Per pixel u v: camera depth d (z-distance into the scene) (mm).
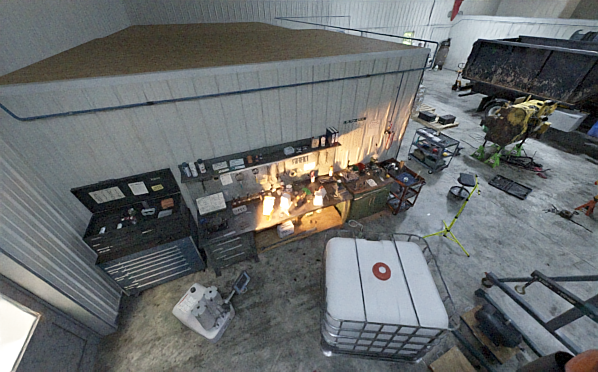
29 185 2253
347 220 4290
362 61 3229
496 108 7825
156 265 3051
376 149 4206
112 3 6597
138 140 2645
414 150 5985
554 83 6281
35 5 3109
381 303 2174
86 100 2248
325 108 3432
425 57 3619
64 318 2461
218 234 3122
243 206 3536
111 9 6350
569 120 6162
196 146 2965
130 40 4452
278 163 3604
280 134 3375
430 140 5360
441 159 5675
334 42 4148
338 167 4308
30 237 2133
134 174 2834
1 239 1878
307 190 3845
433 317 2077
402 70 3522
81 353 2576
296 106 3204
